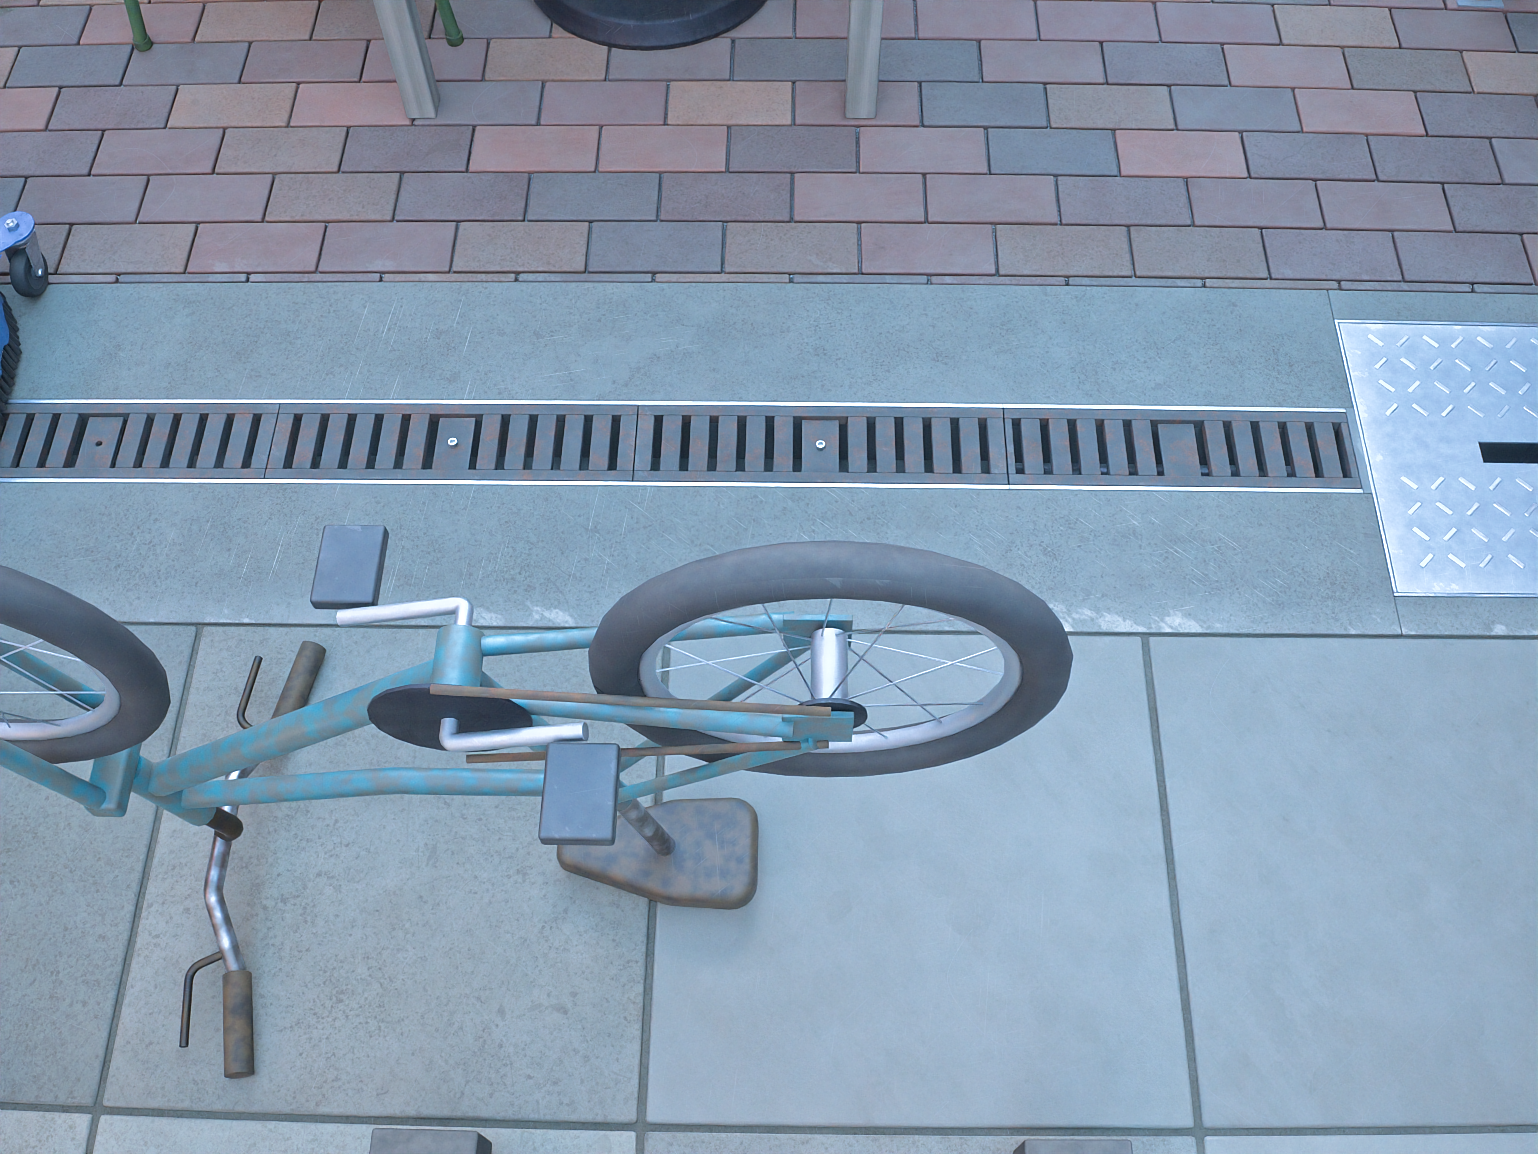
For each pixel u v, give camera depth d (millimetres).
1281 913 1653
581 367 2034
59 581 1875
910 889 1672
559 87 2305
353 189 2202
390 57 2164
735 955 1637
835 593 1071
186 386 2025
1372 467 1946
